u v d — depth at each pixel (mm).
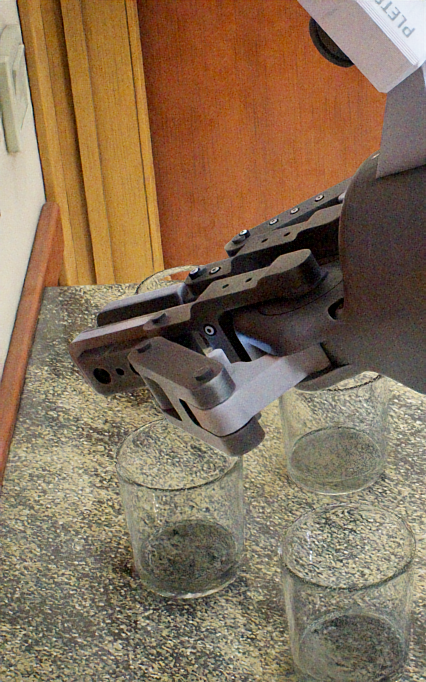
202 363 450
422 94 414
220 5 2459
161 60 2499
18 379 1230
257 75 2525
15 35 1312
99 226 2517
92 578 1047
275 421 1196
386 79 410
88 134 2432
